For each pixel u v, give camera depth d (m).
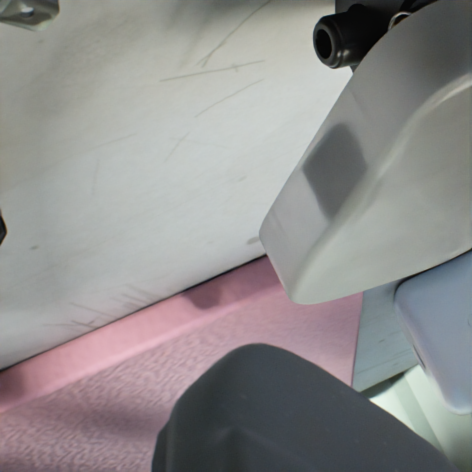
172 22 0.221
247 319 0.344
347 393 0.140
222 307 0.332
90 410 0.349
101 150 0.248
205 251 0.318
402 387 0.532
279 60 0.251
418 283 0.412
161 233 0.296
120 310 0.325
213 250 0.320
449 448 0.523
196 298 0.332
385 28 0.225
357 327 0.401
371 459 0.133
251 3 0.228
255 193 0.302
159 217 0.288
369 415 0.139
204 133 0.263
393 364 0.511
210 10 0.224
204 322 0.331
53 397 0.325
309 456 0.125
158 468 0.123
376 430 0.138
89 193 0.261
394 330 0.466
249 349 0.131
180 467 0.118
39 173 0.244
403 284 0.415
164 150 0.261
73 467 0.390
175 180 0.275
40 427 0.341
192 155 0.269
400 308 0.411
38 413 0.331
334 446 0.130
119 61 0.223
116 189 0.266
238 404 0.123
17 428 0.333
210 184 0.286
